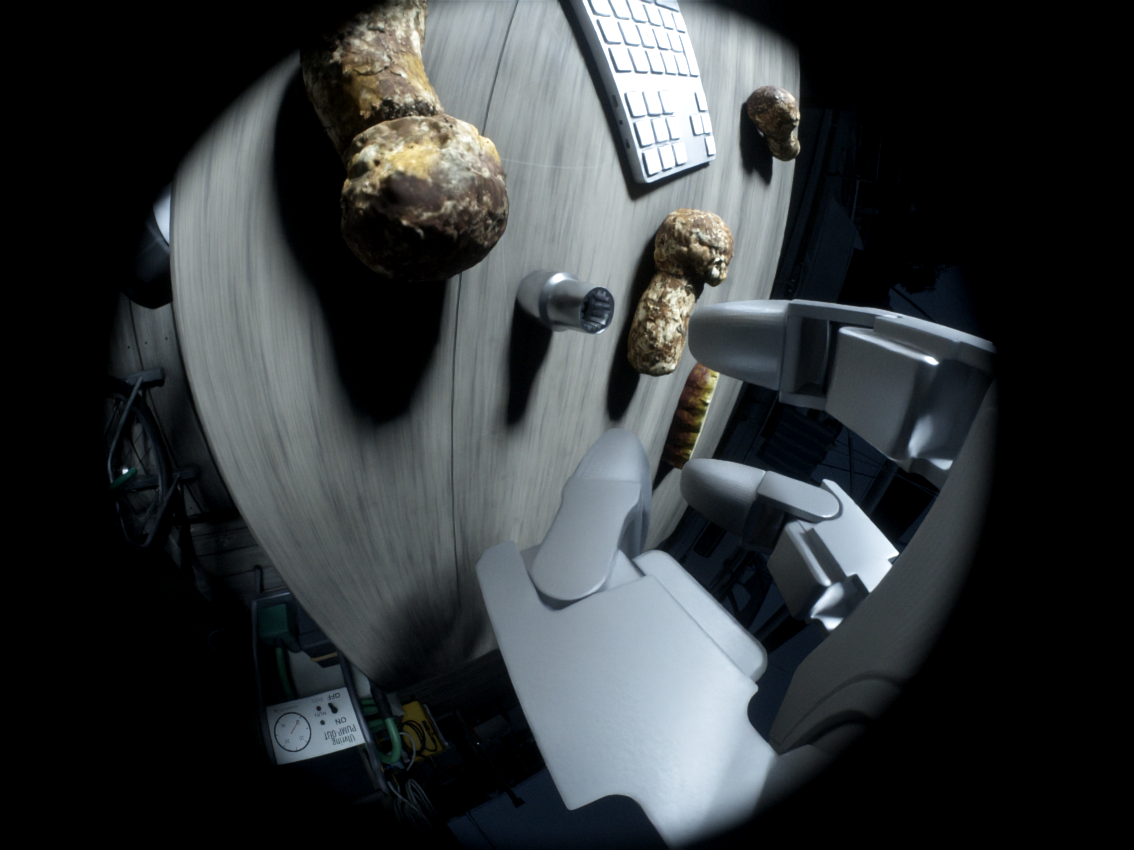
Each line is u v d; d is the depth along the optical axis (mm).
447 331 131
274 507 108
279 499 108
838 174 1017
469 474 178
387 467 141
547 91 93
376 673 214
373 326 109
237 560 732
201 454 563
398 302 111
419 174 54
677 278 165
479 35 62
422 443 149
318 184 69
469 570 223
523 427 188
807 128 1070
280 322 84
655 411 287
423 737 1667
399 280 79
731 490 86
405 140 51
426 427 146
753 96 146
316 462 116
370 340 111
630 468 60
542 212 128
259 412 90
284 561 119
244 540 738
